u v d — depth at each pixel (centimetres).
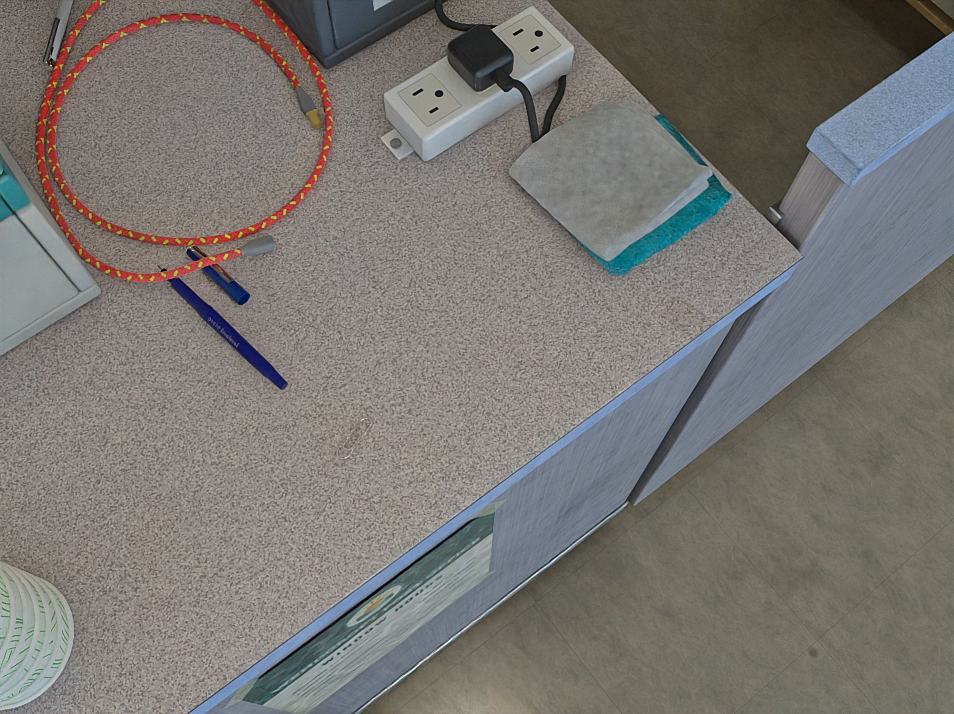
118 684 56.0
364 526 59.8
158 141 70.9
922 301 166.5
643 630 144.6
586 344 64.7
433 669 142.2
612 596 146.5
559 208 66.5
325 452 61.7
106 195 69.0
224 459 61.4
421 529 59.8
